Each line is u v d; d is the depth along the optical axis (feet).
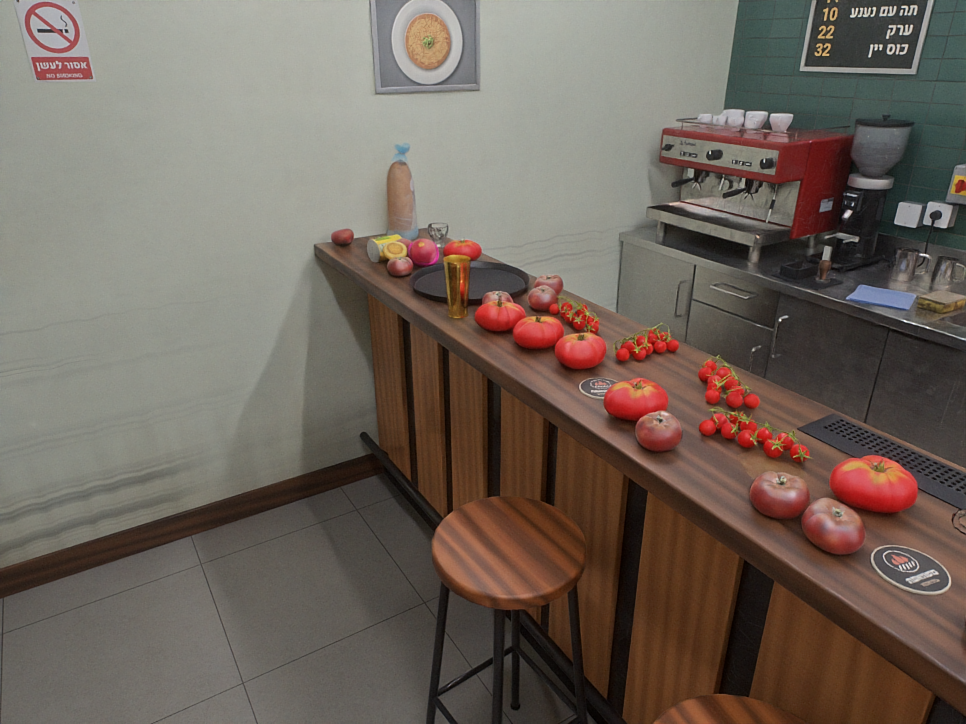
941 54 8.274
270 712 6.421
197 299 7.755
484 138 8.938
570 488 5.667
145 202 7.135
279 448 8.975
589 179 10.089
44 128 6.478
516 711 6.417
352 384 9.210
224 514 8.839
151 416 7.953
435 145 8.610
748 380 4.858
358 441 9.589
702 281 9.619
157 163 7.066
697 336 9.927
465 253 7.308
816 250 9.741
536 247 10.021
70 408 7.467
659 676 5.200
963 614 2.886
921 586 3.015
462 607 7.587
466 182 9.029
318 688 6.653
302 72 7.486
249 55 7.158
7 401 7.127
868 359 7.816
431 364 7.488
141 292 7.422
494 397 6.577
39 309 6.980
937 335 7.055
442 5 8.019
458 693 6.594
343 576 8.033
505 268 7.139
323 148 7.893
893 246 9.180
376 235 8.529
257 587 7.880
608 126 9.927
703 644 4.688
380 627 7.335
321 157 7.918
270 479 9.070
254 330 8.231
